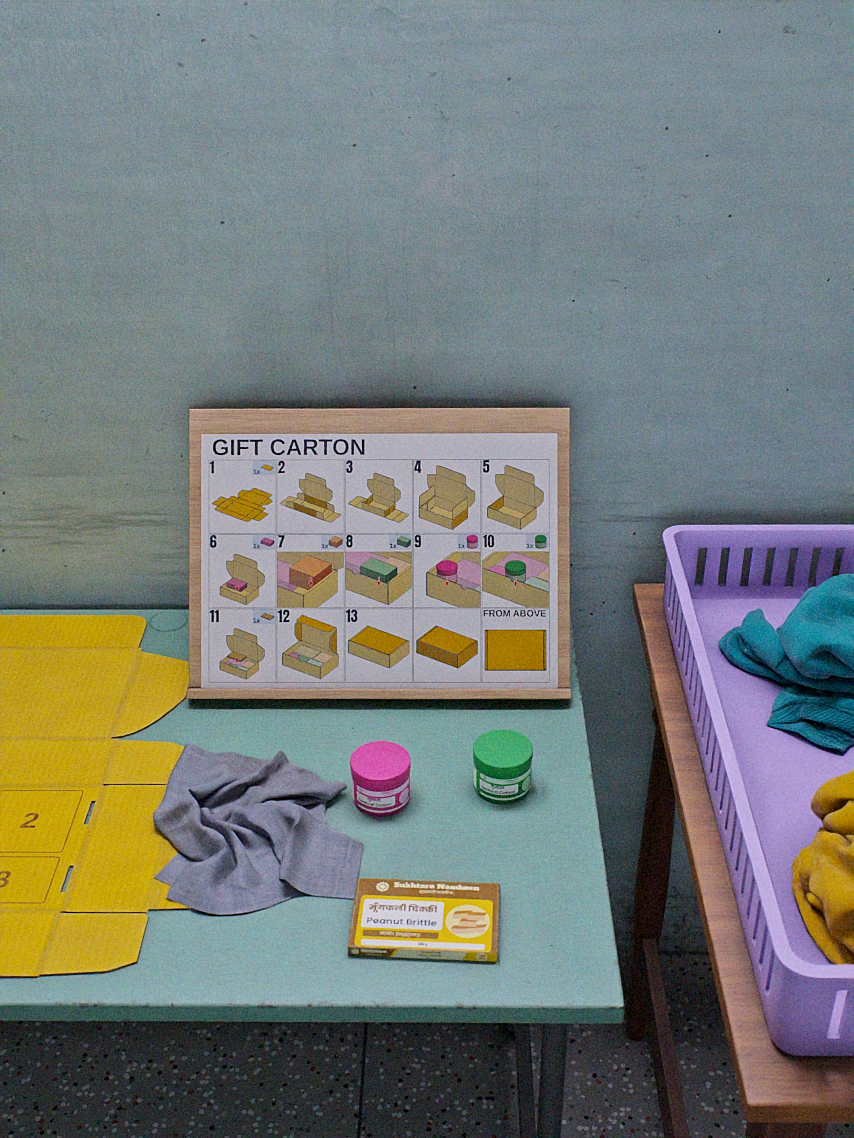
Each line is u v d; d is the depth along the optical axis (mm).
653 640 1609
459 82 1419
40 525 1713
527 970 1227
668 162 1462
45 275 1538
